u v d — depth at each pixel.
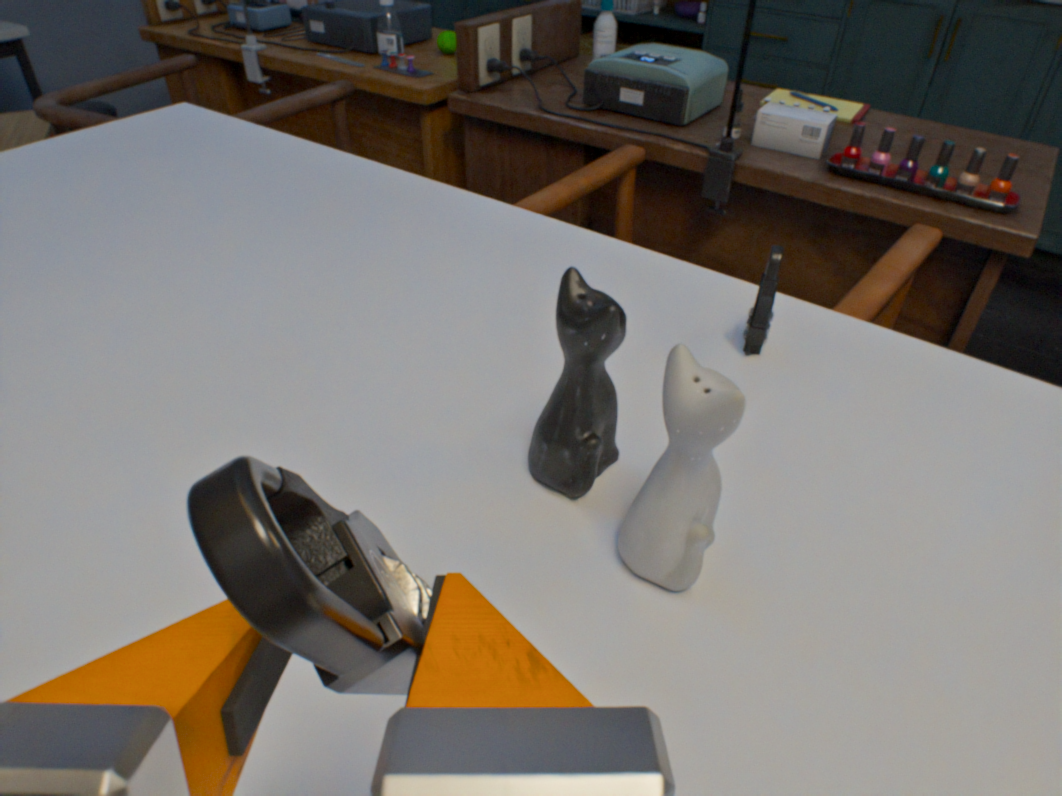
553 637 0.300
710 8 2.717
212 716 0.085
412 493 0.363
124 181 0.680
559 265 0.560
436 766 0.065
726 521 0.353
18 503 0.351
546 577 0.324
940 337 1.236
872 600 0.317
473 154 1.566
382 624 0.087
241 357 0.454
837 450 0.396
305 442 0.392
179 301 0.506
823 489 0.372
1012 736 0.268
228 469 0.071
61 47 2.625
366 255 0.566
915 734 0.268
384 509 0.354
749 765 0.259
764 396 0.433
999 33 2.241
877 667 0.291
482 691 0.081
